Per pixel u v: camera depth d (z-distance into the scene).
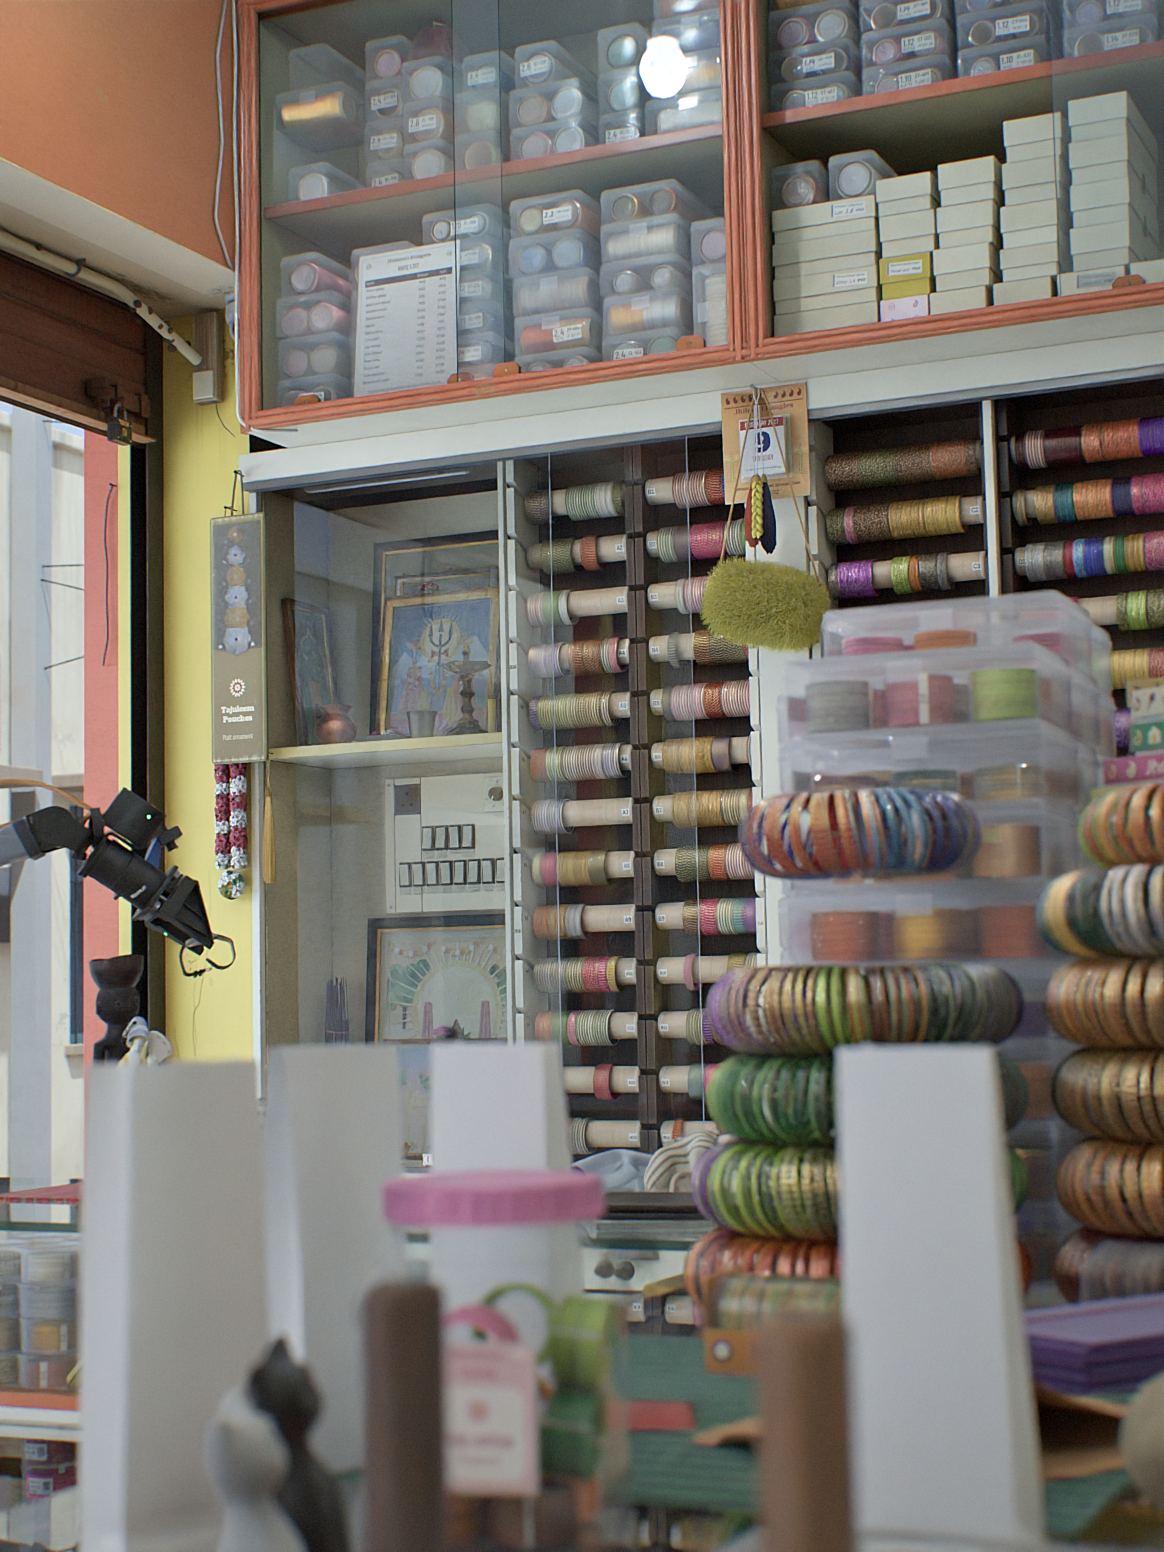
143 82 4.171
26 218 4.086
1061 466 4.073
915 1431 1.092
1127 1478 1.278
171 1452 1.102
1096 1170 1.824
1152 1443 1.108
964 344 3.883
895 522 4.068
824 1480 0.697
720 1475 1.308
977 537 4.126
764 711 4.103
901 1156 1.109
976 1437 1.080
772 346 3.932
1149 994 1.796
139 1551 1.087
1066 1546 1.043
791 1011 1.841
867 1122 1.122
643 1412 1.465
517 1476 1.125
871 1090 1.122
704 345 4.010
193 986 4.563
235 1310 1.132
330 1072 1.363
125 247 4.240
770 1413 0.705
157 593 4.643
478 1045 1.322
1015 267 3.844
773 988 1.860
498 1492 1.127
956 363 3.965
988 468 3.966
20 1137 10.610
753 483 4.046
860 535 4.103
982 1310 1.083
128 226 4.125
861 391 4.033
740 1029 1.887
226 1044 4.520
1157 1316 1.606
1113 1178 1.805
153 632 4.623
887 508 4.080
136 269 4.386
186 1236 1.121
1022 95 3.923
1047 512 3.961
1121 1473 1.291
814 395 4.069
